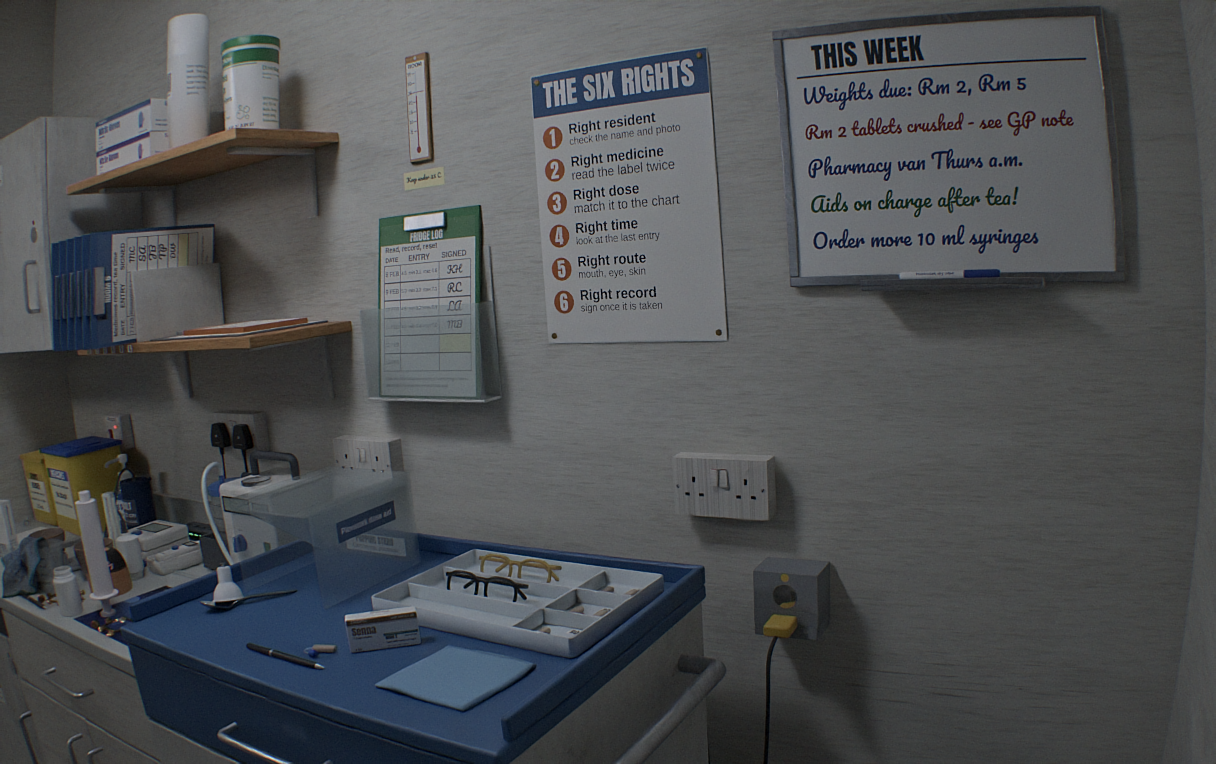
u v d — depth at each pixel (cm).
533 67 139.9
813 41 118.2
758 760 141.6
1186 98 97.2
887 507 125.5
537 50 139.1
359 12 154.7
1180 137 98.6
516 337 149.5
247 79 147.6
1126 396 107.6
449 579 126.1
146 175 163.4
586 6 133.9
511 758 85.6
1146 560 109.0
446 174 150.9
